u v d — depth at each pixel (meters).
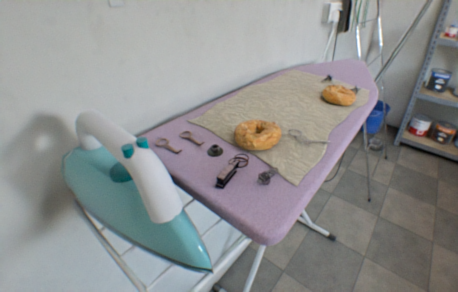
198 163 0.406
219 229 0.925
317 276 1.067
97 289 0.527
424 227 1.301
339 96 0.606
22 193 0.350
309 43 1.049
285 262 1.121
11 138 0.318
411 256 1.151
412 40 1.904
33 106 0.330
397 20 1.909
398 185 1.592
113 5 0.374
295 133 0.496
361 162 1.798
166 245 0.261
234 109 0.583
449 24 1.709
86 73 0.377
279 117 0.553
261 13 0.704
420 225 1.313
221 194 0.347
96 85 0.397
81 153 0.328
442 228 1.294
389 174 1.687
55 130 0.365
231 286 1.019
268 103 0.618
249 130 0.456
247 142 0.425
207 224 0.841
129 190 0.274
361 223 1.323
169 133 0.483
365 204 1.444
